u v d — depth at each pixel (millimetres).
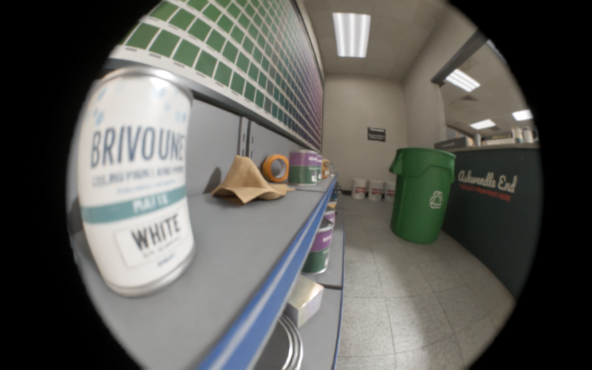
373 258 851
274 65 629
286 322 159
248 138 456
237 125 393
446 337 165
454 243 858
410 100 2167
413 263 734
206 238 117
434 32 528
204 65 252
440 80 1081
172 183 65
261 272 87
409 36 951
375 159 2872
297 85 1042
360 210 1979
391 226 1308
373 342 294
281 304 92
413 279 590
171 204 64
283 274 93
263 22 383
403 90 2388
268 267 93
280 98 791
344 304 506
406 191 1065
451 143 1051
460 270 511
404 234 1075
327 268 573
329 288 478
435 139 1548
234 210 208
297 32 796
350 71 2559
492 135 1120
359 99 2715
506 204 299
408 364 145
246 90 479
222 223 157
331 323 305
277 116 796
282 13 479
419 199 956
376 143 2809
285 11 496
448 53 574
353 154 2968
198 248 99
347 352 273
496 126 1450
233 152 399
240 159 319
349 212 1872
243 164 310
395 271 691
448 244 869
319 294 338
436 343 169
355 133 2881
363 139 2862
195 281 64
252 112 534
